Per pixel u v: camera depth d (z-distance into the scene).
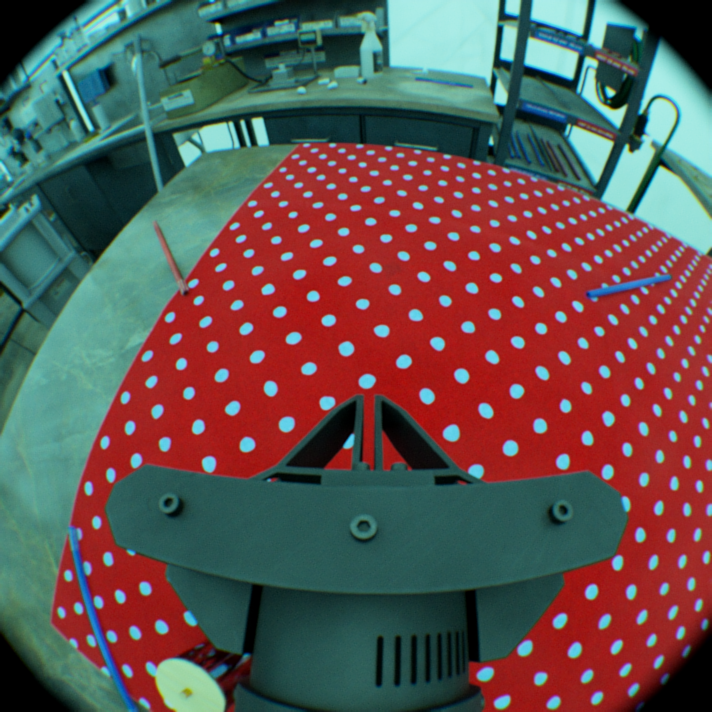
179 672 0.151
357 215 0.512
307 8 0.736
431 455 0.102
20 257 0.932
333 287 0.438
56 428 0.363
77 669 0.178
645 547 0.232
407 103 0.667
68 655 0.187
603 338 0.371
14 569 0.239
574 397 0.336
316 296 0.433
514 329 0.388
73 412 0.375
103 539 0.283
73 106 1.094
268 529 0.051
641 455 0.288
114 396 0.384
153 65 0.970
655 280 0.410
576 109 0.573
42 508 0.299
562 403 0.335
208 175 0.667
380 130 0.784
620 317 0.388
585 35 0.513
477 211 0.509
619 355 0.357
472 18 0.809
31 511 0.294
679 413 0.303
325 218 0.514
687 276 0.430
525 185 0.560
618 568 0.229
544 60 0.869
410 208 0.517
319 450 0.112
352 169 0.600
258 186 0.594
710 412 0.292
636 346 0.362
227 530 0.050
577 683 0.165
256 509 0.054
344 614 0.051
